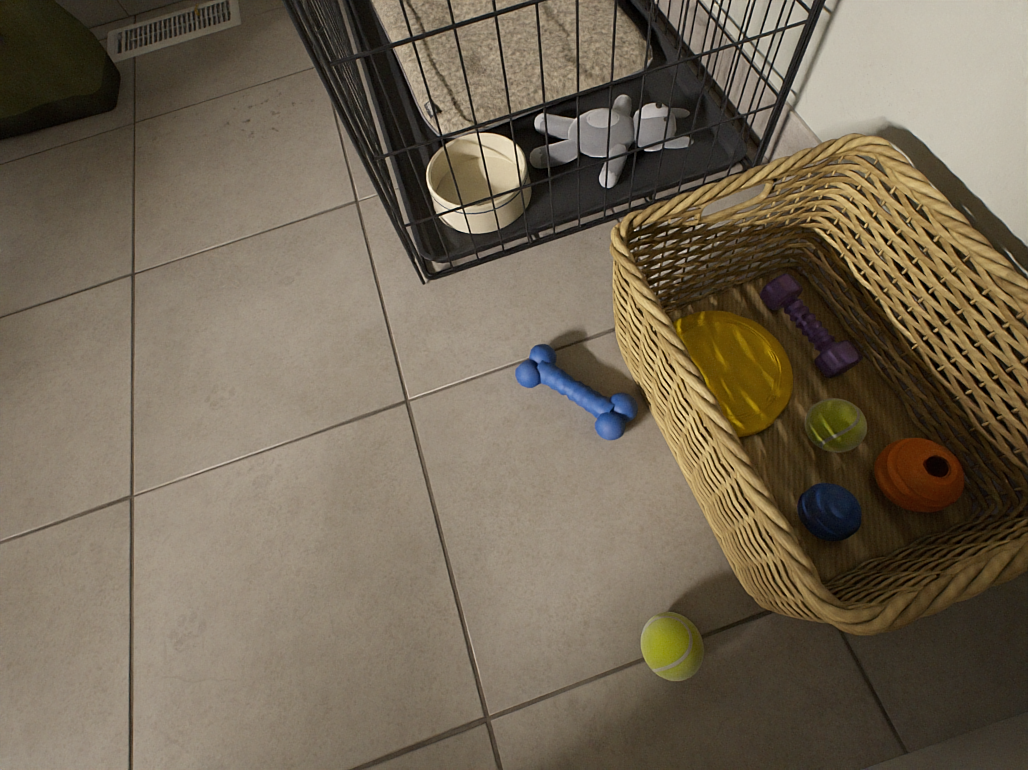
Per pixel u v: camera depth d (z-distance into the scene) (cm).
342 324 83.7
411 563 67.3
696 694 58.5
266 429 77.2
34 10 94.5
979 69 53.1
